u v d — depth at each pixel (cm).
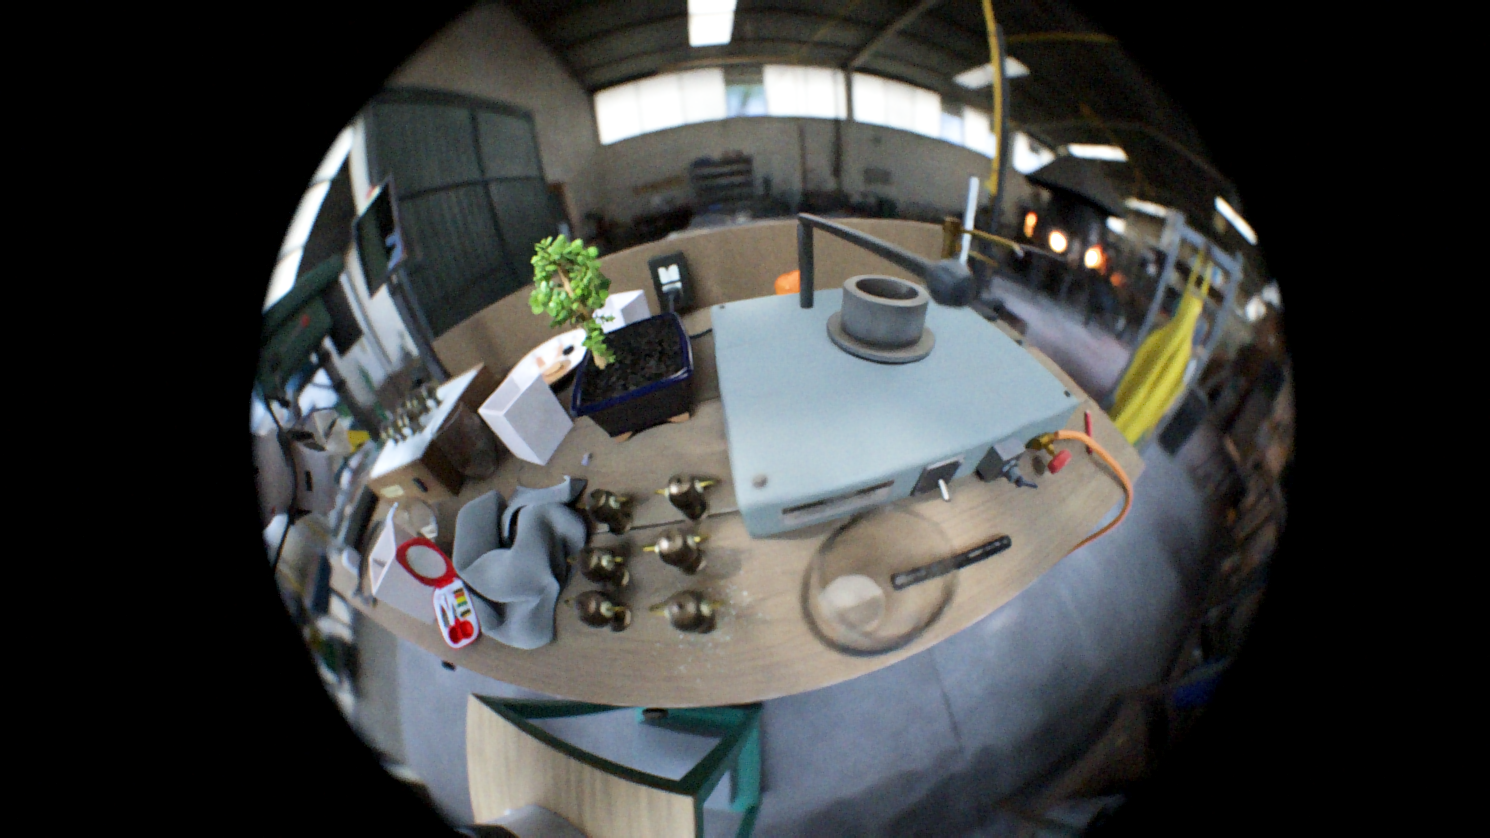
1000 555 21.0
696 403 38.9
